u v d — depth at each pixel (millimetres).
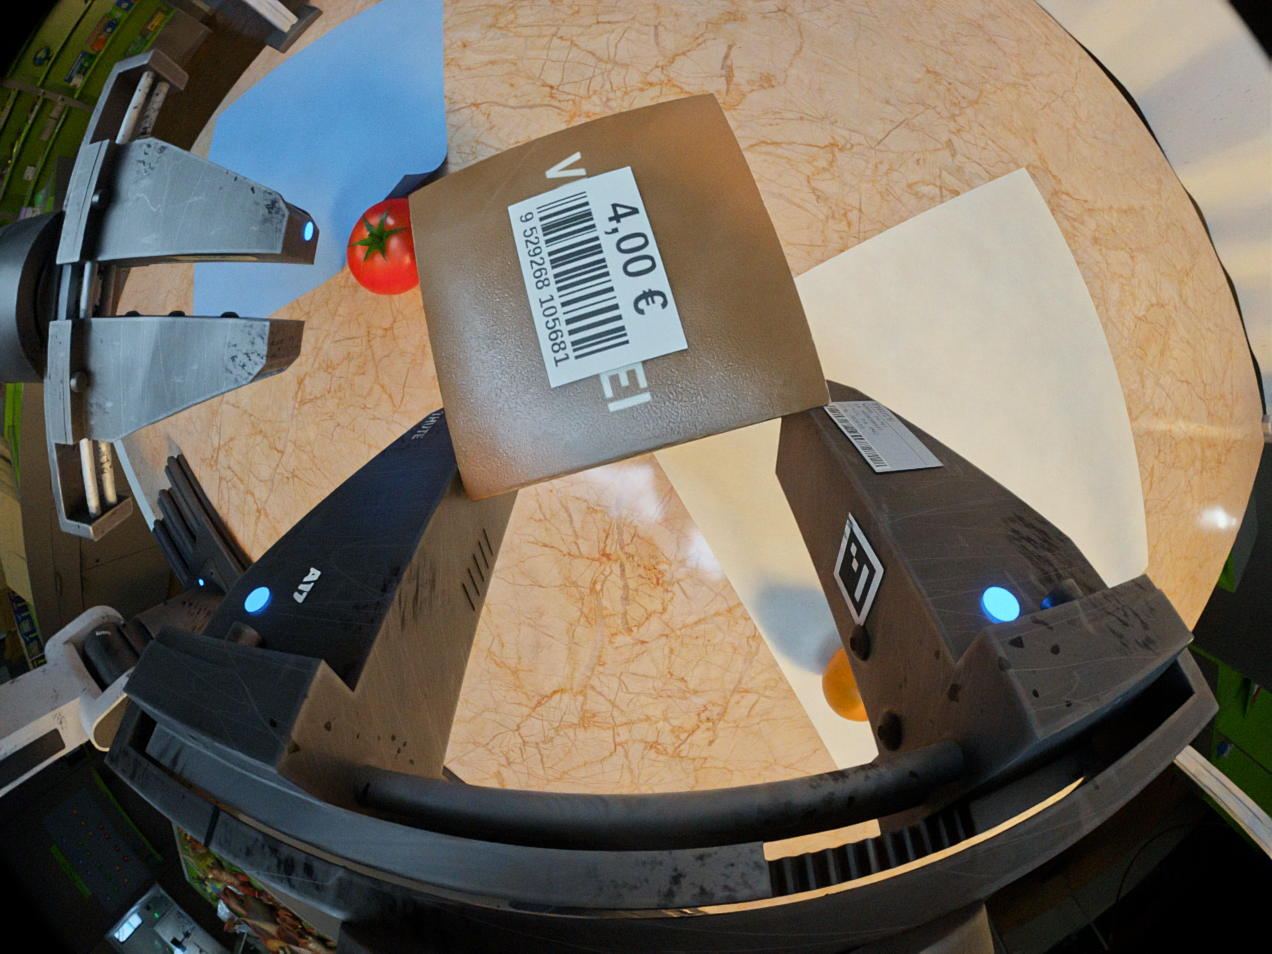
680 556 255
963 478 62
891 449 70
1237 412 190
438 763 52
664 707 270
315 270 247
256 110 229
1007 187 205
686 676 266
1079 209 198
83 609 792
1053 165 195
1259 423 181
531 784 290
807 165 219
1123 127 168
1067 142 188
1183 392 204
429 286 71
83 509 65
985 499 58
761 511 248
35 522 480
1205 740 694
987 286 218
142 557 1135
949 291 222
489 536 86
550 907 286
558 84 220
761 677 263
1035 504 234
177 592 1412
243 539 282
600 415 70
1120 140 173
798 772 272
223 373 75
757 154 220
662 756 277
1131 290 201
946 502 58
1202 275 178
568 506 256
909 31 190
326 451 264
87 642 124
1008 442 231
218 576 256
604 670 269
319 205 240
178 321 66
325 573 53
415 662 52
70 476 59
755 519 249
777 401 67
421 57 219
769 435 243
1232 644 501
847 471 66
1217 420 198
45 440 474
